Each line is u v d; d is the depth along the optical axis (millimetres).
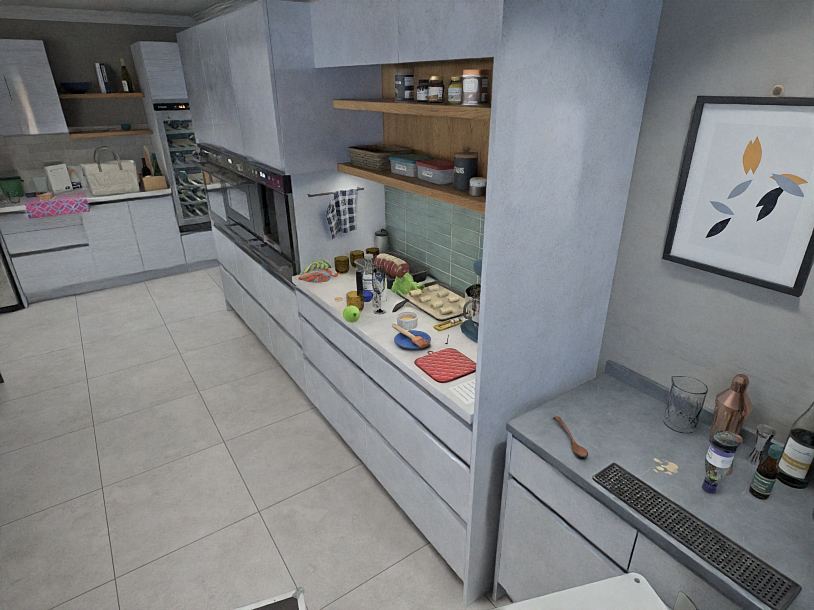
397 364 1829
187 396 3158
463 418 1543
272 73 2201
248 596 1923
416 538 2162
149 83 4406
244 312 3796
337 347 2453
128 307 4426
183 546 2134
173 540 2162
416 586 1956
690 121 1344
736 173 1270
